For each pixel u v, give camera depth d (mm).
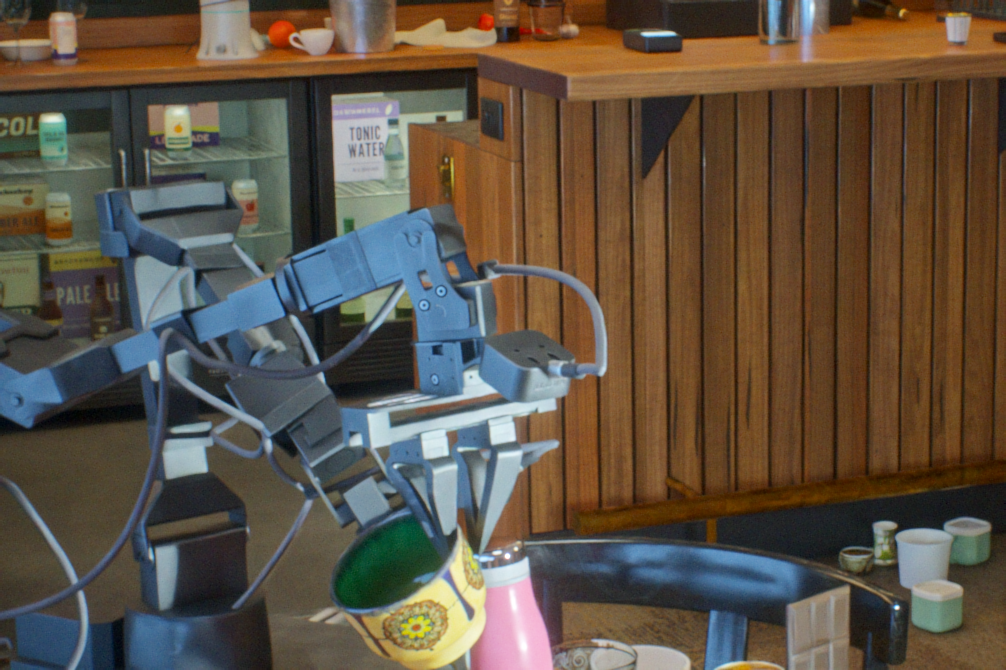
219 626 2133
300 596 4942
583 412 4872
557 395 1541
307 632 2335
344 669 2233
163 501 2144
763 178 4926
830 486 4859
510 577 1955
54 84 6102
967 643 4618
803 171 4969
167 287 2011
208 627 2130
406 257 1580
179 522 5471
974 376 5199
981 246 5145
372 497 1956
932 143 5056
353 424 1568
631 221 4849
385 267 1591
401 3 7041
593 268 4821
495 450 1613
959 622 4691
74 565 5165
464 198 5009
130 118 6233
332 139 6431
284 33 6624
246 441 6174
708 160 4873
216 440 2148
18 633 2246
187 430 2161
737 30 6832
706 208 4891
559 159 4764
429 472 1580
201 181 2120
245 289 1619
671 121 4661
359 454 1959
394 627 1586
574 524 4696
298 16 6923
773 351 5007
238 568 2187
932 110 5042
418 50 6561
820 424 5082
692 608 2718
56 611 2234
